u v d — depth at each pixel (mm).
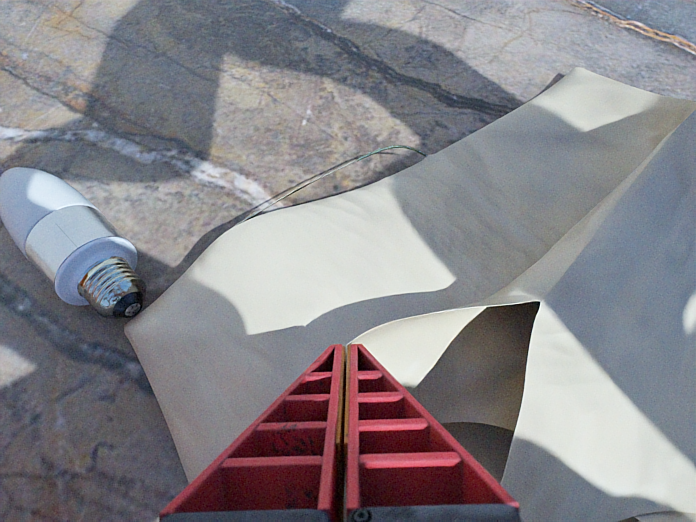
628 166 321
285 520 94
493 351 223
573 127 341
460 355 217
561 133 341
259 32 410
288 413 143
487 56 393
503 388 214
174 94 370
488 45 401
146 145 342
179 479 230
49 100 367
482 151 330
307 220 255
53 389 252
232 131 349
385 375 155
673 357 204
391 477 113
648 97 327
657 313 212
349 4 431
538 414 167
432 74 382
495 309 229
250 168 331
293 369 212
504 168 325
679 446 187
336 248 246
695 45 401
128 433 241
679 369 202
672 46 400
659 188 230
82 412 246
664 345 206
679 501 179
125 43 402
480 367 217
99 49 398
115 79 379
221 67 386
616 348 203
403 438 127
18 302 278
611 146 329
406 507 96
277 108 362
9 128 351
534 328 194
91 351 263
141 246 298
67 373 257
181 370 224
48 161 335
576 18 420
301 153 338
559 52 396
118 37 407
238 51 397
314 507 115
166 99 367
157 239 301
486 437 218
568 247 220
